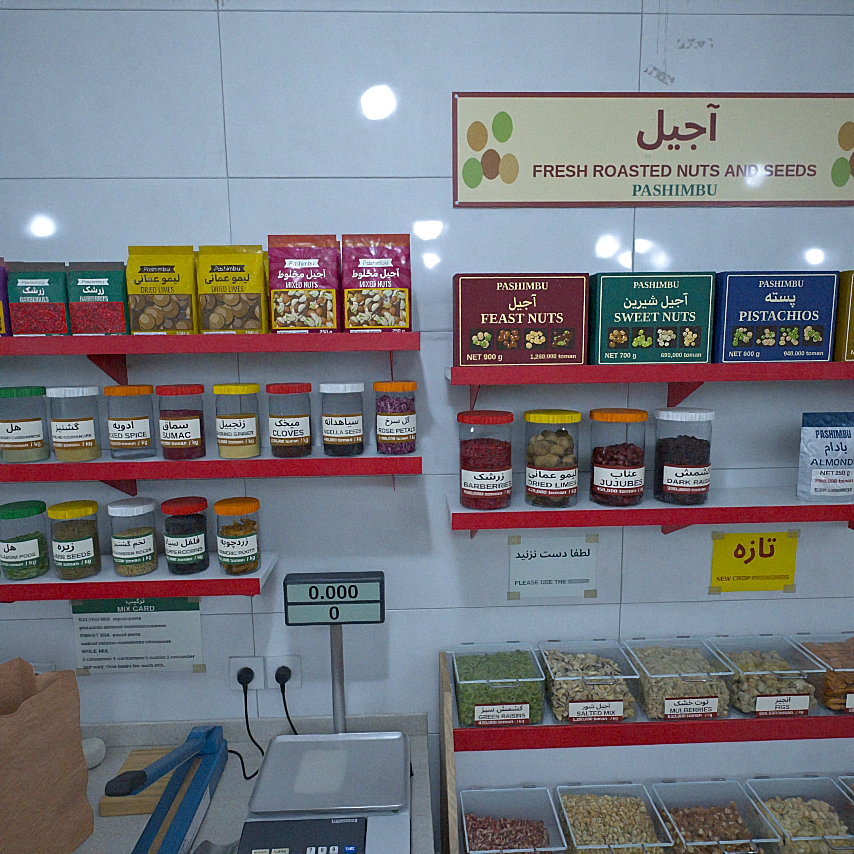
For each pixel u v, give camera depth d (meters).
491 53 1.309
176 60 1.289
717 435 1.451
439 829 1.578
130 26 1.276
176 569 1.289
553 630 1.509
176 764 1.184
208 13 1.278
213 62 1.292
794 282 1.235
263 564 1.356
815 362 1.237
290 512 1.440
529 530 1.468
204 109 1.305
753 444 1.458
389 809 1.168
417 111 1.321
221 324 1.194
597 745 1.323
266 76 1.299
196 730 1.363
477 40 1.304
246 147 1.318
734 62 1.330
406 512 1.450
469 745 1.312
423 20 1.295
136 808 1.275
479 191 1.344
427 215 1.354
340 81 1.306
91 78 1.288
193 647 1.477
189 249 1.201
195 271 1.206
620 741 1.323
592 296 1.257
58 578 1.288
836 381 1.443
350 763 1.299
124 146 1.310
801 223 1.386
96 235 1.334
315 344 1.195
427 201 1.349
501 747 1.315
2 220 1.322
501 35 1.305
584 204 1.356
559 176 1.346
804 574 1.511
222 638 1.480
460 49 1.306
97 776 1.394
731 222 1.380
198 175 1.324
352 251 1.212
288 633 1.484
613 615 1.509
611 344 1.241
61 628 1.461
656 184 1.356
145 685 1.490
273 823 1.162
